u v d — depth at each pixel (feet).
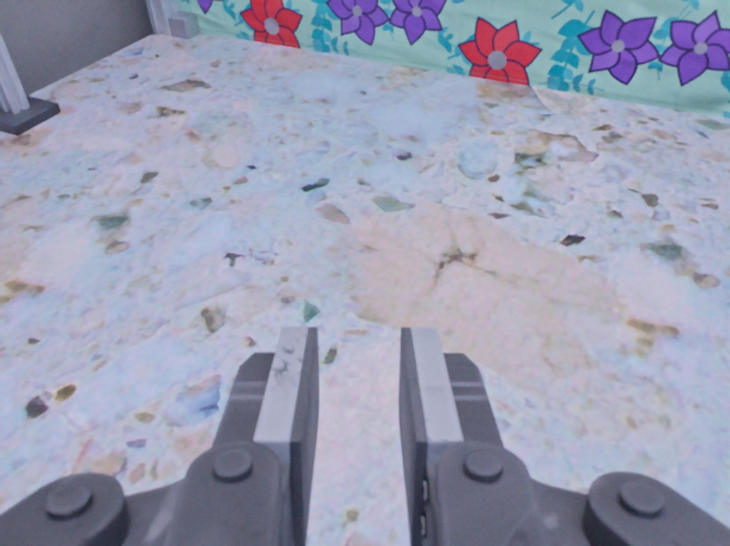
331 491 1.071
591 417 1.178
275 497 0.247
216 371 1.282
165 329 1.378
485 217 1.681
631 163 1.882
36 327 1.390
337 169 1.886
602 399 1.210
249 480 0.256
